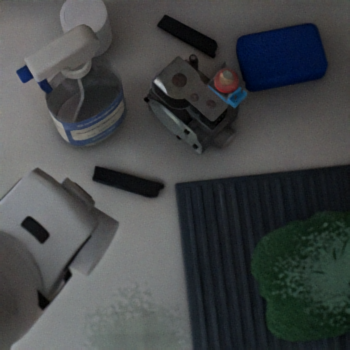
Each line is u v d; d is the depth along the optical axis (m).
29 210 0.675
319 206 1.078
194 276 1.058
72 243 0.670
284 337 1.020
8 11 1.216
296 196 1.085
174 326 1.043
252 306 1.039
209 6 1.196
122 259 1.078
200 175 1.110
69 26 1.103
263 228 1.071
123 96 1.084
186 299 1.054
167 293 1.059
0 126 1.155
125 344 1.039
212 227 1.079
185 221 1.084
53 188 0.677
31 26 1.205
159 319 1.048
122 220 1.096
